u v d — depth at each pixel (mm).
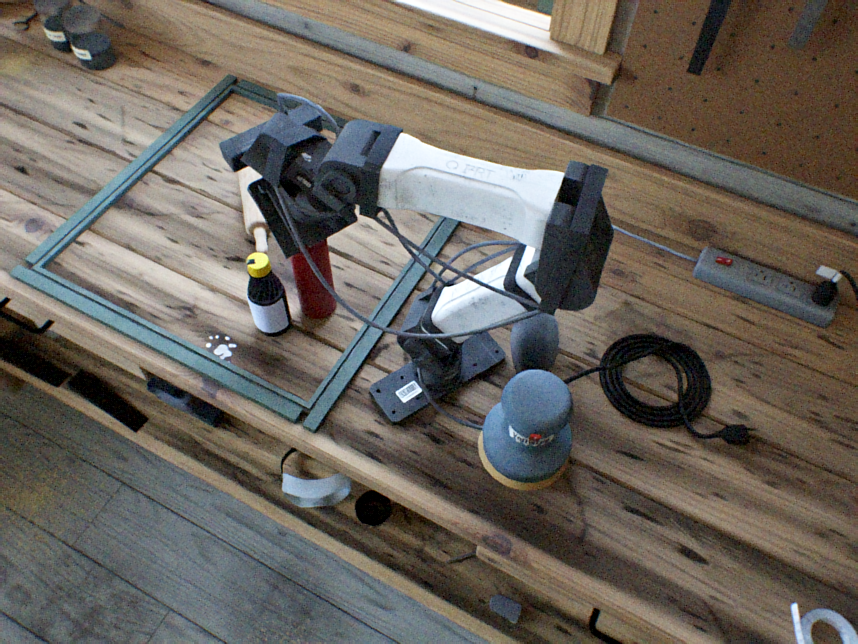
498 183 711
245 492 1669
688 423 1013
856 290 1041
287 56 1335
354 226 1223
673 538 936
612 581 904
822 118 963
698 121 1052
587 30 1035
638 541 933
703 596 897
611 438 1013
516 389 887
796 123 985
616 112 1107
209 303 1128
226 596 1753
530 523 943
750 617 885
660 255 1199
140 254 1187
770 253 1140
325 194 759
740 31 931
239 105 1387
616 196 1204
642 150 1162
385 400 1027
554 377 899
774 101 977
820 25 882
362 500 1626
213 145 1325
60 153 1305
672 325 1122
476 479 975
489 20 1097
